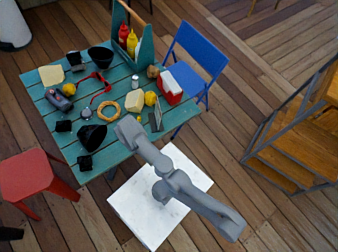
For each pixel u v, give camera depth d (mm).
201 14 2738
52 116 1075
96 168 984
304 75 2450
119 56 1298
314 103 1198
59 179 1291
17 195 1162
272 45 2620
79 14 2490
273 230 1658
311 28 2855
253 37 2647
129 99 1143
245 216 1682
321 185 1482
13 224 1489
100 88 1180
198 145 1911
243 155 1916
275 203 1754
